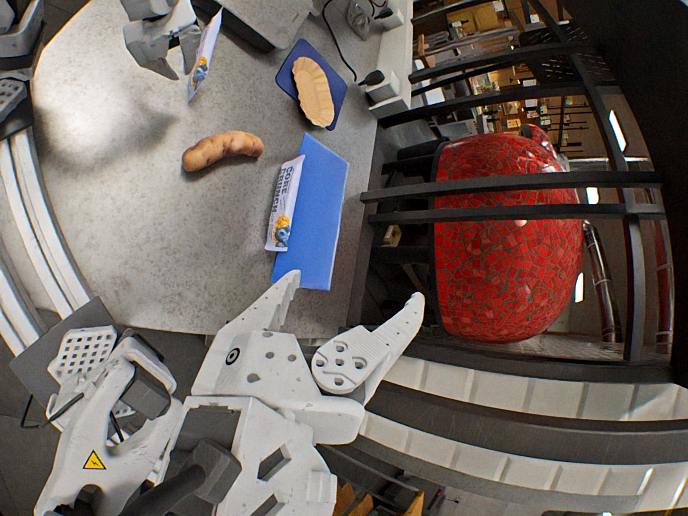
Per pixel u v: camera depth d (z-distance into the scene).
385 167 2.117
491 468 0.291
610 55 0.235
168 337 0.943
